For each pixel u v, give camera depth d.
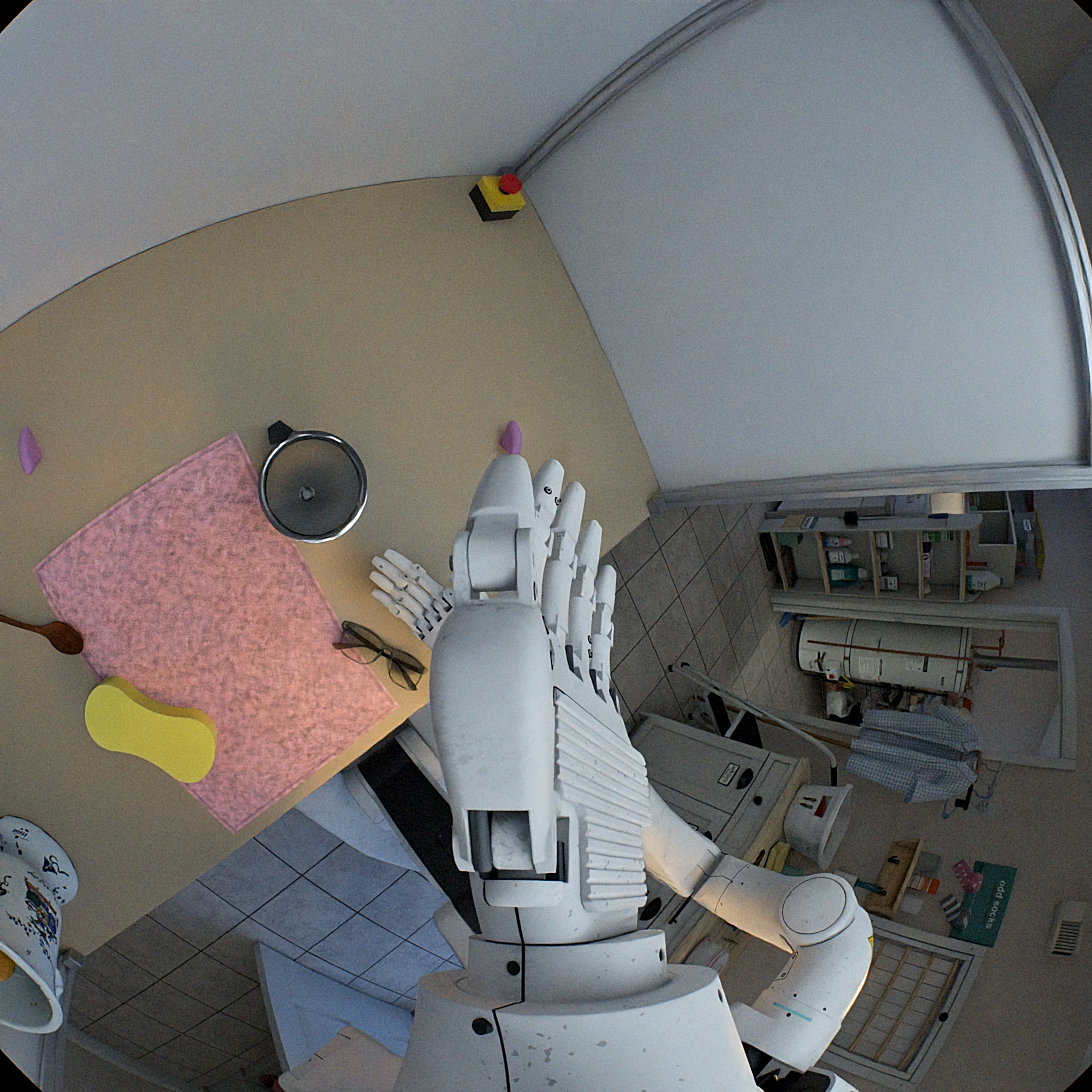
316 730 0.496
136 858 0.311
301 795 0.477
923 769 1.084
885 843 1.159
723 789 1.441
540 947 0.071
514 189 0.589
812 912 0.313
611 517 0.821
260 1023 0.809
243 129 0.262
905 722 1.273
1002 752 1.092
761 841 1.154
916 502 2.090
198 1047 0.581
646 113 0.460
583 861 0.087
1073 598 1.303
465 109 0.422
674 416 0.784
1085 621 1.159
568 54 0.355
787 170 0.398
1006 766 1.037
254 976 0.870
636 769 0.140
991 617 1.683
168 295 0.364
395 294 0.561
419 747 0.836
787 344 0.557
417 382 0.590
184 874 0.351
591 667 0.177
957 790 0.936
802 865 1.291
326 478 0.485
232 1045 0.685
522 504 0.087
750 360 0.616
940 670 2.215
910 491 0.499
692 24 0.302
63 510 0.303
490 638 0.065
